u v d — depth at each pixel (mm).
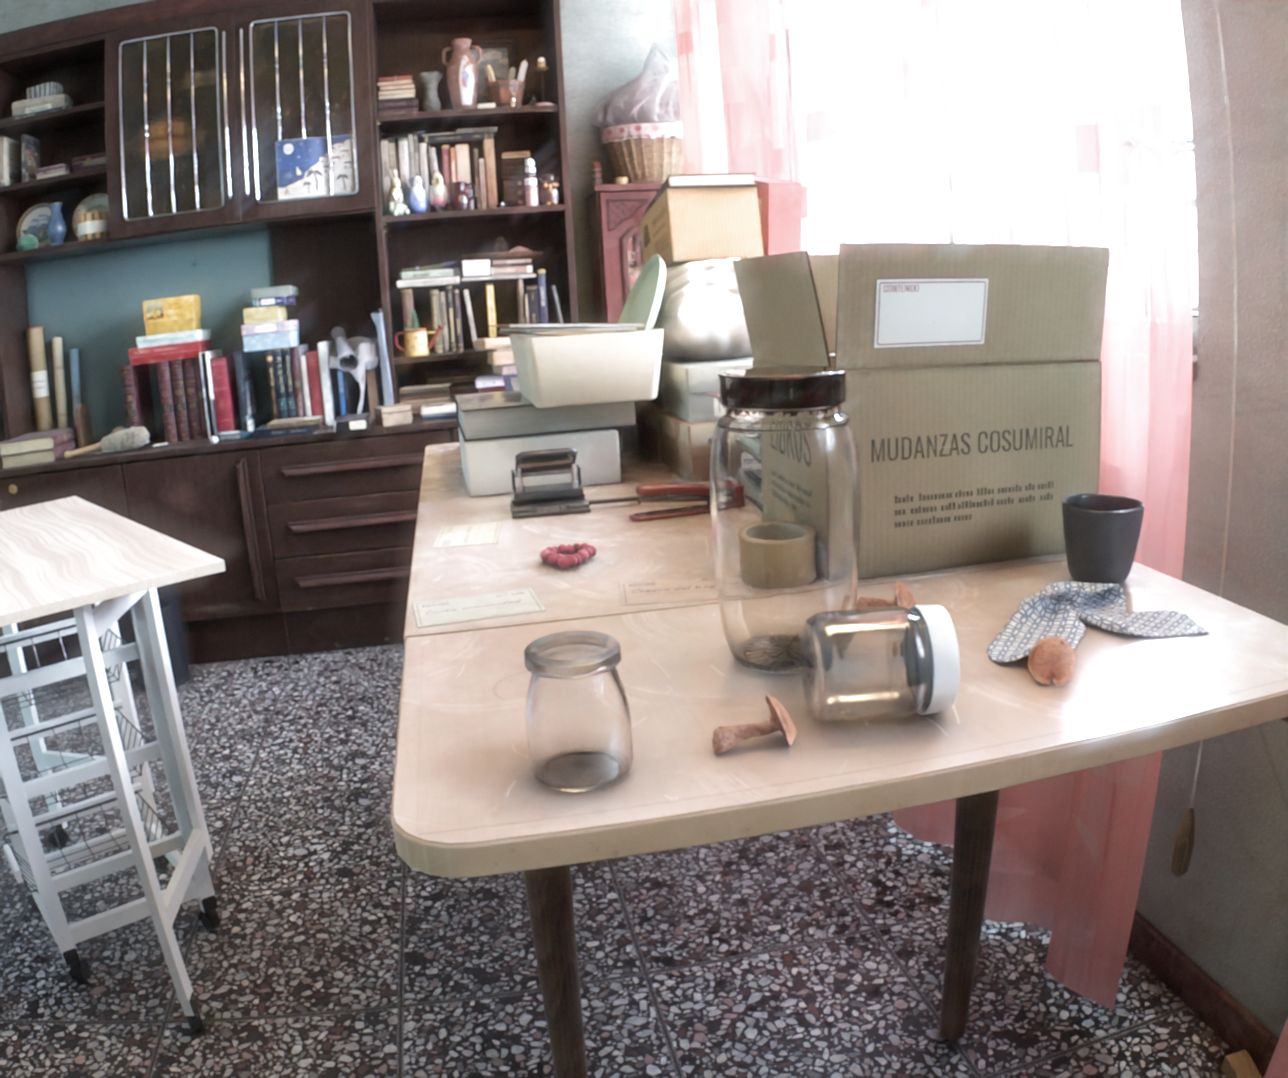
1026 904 1529
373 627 3168
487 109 2999
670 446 1758
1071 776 1434
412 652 898
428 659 877
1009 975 1442
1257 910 1163
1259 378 1118
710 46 2723
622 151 3182
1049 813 1474
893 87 1702
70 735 2516
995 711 703
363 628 3162
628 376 1568
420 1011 1451
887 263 954
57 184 2833
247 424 3094
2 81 2711
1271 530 1127
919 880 1737
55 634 1635
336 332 3229
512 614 990
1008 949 1507
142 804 1745
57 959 1525
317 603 3070
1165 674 739
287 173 2893
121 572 1250
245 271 3212
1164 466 1095
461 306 3376
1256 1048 1122
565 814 600
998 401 1034
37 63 2737
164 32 2701
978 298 988
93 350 3156
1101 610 889
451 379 3307
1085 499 1007
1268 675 713
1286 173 1002
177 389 3011
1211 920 1263
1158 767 1175
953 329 996
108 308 3135
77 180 2841
